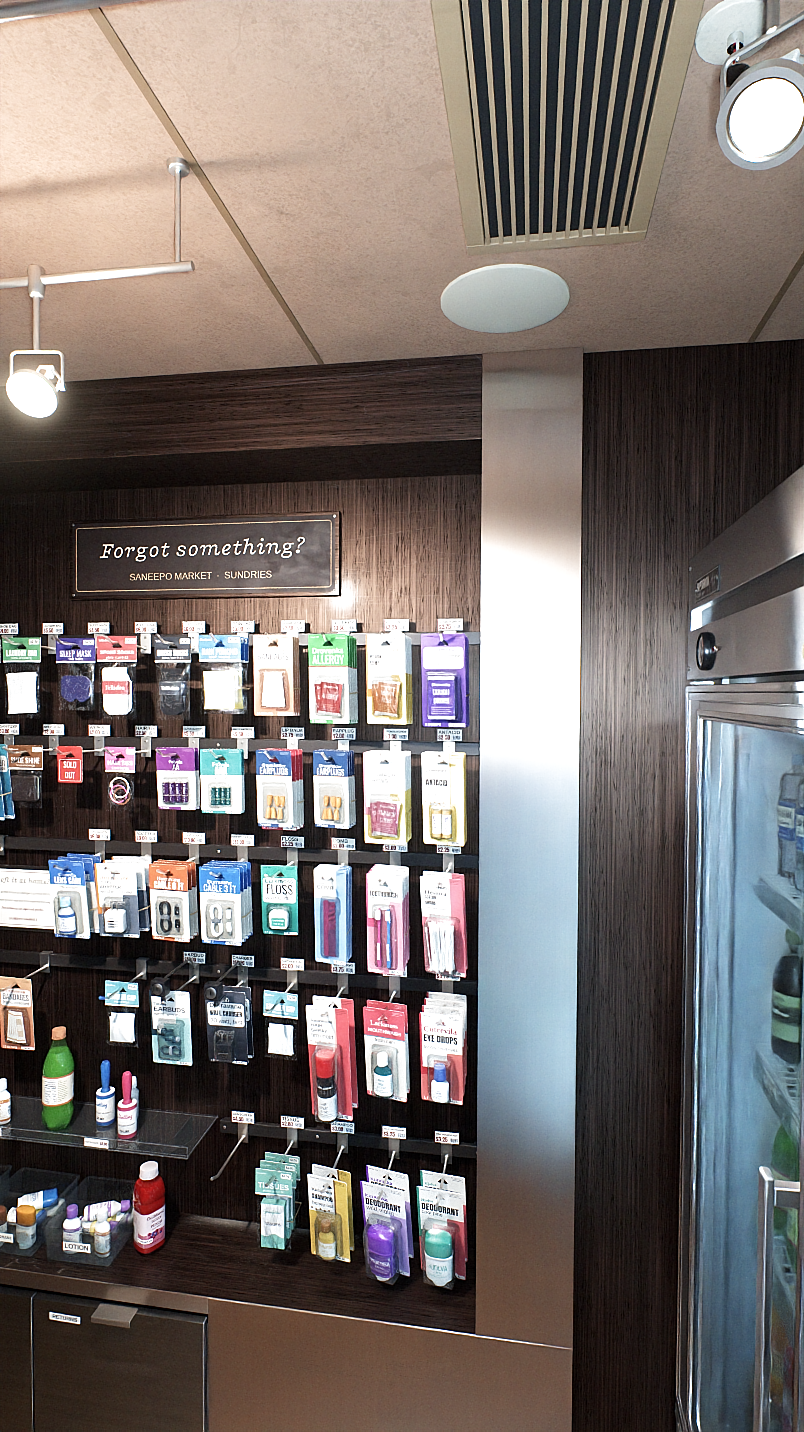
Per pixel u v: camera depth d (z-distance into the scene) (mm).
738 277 1220
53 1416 1685
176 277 1228
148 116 883
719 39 764
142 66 812
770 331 1401
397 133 909
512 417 1489
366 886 1646
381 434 1531
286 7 741
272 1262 1740
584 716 1509
